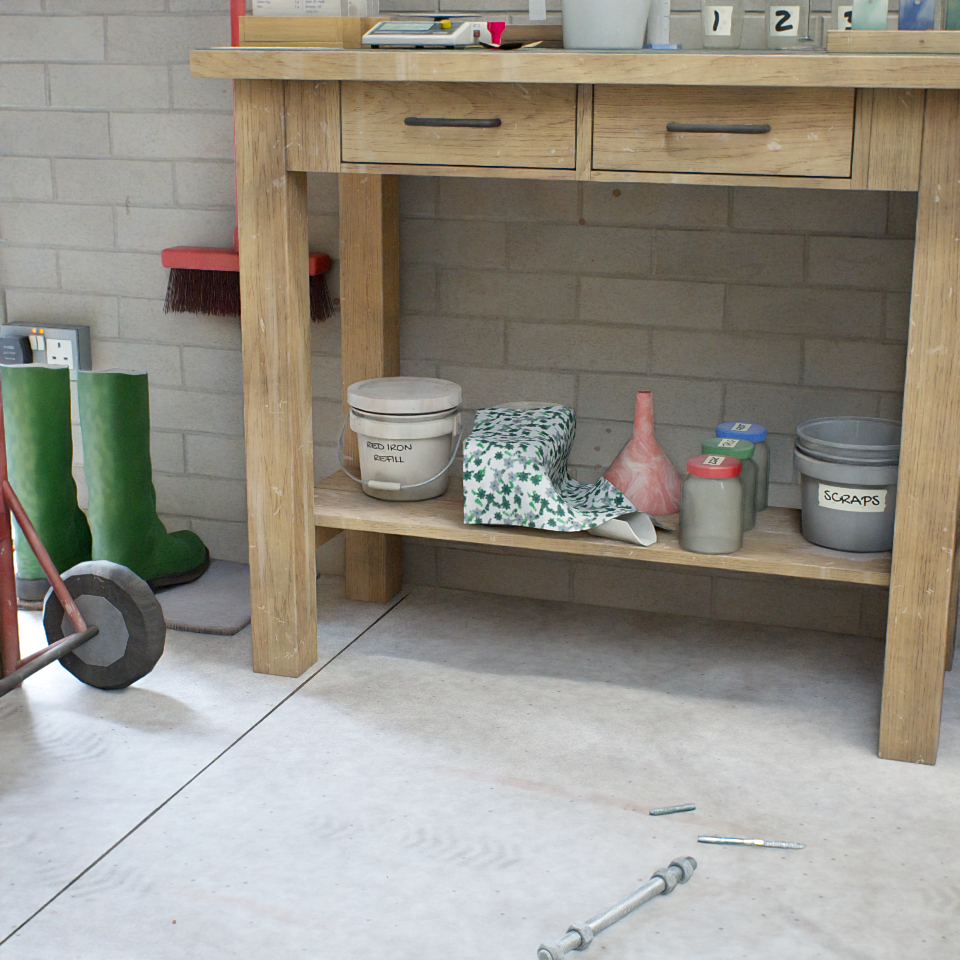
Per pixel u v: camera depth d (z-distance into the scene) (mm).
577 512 2203
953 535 1960
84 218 2729
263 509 2254
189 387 2744
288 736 2116
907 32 1853
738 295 2410
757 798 1950
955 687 2284
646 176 1976
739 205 2378
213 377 2724
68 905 1705
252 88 2108
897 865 1795
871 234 2328
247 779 1994
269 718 2171
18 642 2245
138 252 2712
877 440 2241
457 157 2046
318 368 2658
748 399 2443
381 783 1985
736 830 1872
